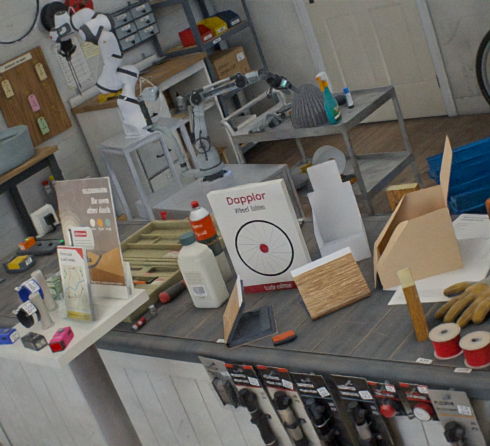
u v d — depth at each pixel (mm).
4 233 5448
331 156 4162
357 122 3773
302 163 4531
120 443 2097
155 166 5743
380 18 5951
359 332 1969
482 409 1697
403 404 1829
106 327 1934
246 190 2207
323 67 6429
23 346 1953
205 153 3856
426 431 1849
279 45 6596
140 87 5227
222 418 2304
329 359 1908
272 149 6662
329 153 4155
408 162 4058
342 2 6072
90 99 5888
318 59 6418
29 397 2988
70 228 2099
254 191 2199
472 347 1672
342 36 6215
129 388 2528
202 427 2386
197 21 6681
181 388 2355
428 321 1908
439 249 2053
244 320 2209
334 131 3748
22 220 5516
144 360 2372
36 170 4953
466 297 1879
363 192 3814
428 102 6034
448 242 2045
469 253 2122
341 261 2121
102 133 5749
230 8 6712
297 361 1948
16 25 5517
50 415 2954
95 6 5977
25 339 1917
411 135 5877
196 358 2169
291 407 2026
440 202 2178
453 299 1902
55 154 5736
